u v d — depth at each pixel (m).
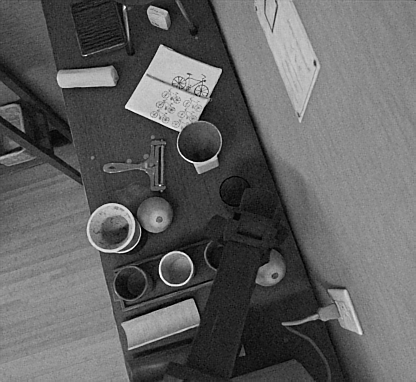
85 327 1.690
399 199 0.338
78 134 0.974
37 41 1.279
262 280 0.791
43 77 1.456
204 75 0.969
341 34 0.349
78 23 1.023
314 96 0.471
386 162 0.340
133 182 0.932
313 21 0.402
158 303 0.863
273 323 0.832
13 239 1.810
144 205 0.842
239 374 0.815
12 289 1.756
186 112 0.945
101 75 0.959
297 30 0.454
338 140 0.438
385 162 0.342
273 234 0.563
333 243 0.596
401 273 0.383
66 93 1.004
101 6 1.029
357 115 0.369
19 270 1.774
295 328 0.826
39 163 1.493
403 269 0.375
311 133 0.530
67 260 1.765
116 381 1.628
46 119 1.580
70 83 0.971
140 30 1.027
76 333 1.687
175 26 1.021
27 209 1.838
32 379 1.659
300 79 0.500
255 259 0.522
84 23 1.023
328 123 0.453
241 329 0.456
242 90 1.000
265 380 0.682
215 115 0.953
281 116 0.670
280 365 0.776
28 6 1.140
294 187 0.747
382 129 0.329
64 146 1.896
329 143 0.471
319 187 0.575
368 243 0.447
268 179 0.905
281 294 0.844
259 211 0.625
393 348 0.475
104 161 0.951
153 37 1.019
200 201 0.907
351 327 0.620
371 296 0.496
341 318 0.660
